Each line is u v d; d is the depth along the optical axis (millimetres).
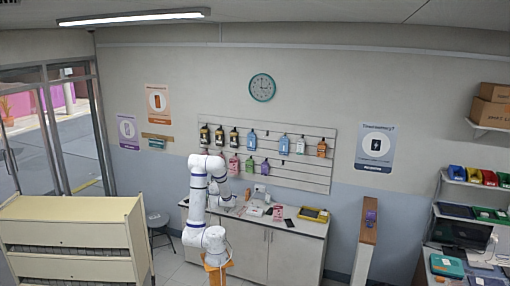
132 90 3570
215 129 3296
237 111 3147
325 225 2920
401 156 2686
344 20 2340
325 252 3244
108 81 3667
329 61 2653
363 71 2576
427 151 2587
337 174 2967
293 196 3230
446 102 2407
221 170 2343
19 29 2670
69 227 2529
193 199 2356
